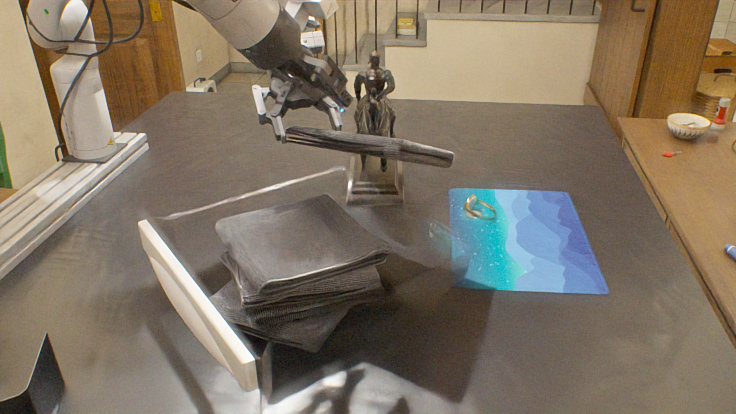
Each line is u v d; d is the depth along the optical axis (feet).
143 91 9.394
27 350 2.826
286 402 2.532
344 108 2.661
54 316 3.041
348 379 2.642
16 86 8.782
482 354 2.769
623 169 4.438
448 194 4.129
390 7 15.400
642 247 3.529
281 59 2.352
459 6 12.486
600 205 3.971
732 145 5.393
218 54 15.952
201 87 13.379
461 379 2.635
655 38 9.141
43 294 3.201
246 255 2.779
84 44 4.068
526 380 2.625
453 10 12.719
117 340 2.880
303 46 2.398
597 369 2.678
